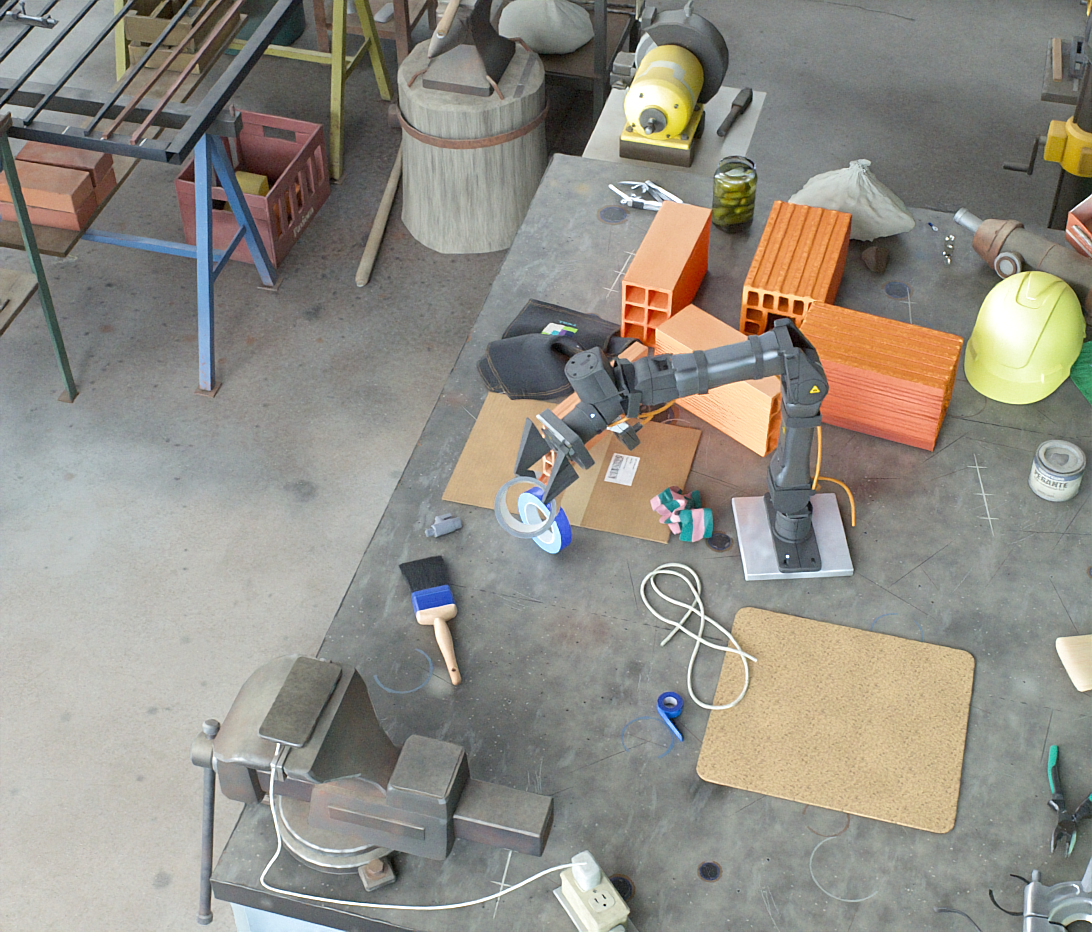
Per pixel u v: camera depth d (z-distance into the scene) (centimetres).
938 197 534.3
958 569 297.2
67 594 420.7
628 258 360.3
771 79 583.4
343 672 252.9
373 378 476.4
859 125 563.1
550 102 574.6
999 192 535.8
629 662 283.3
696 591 294.2
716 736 271.9
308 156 515.4
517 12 550.1
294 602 418.2
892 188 537.9
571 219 370.4
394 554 301.0
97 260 515.6
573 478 272.4
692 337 318.6
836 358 313.1
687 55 390.8
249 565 427.0
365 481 447.6
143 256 516.7
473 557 300.3
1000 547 300.8
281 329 491.8
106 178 483.3
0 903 359.6
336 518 438.2
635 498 309.7
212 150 448.8
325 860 254.2
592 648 285.5
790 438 281.6
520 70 496.4
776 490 289.2
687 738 272.2
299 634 410.9
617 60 404.9
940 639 286.1
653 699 277.8
